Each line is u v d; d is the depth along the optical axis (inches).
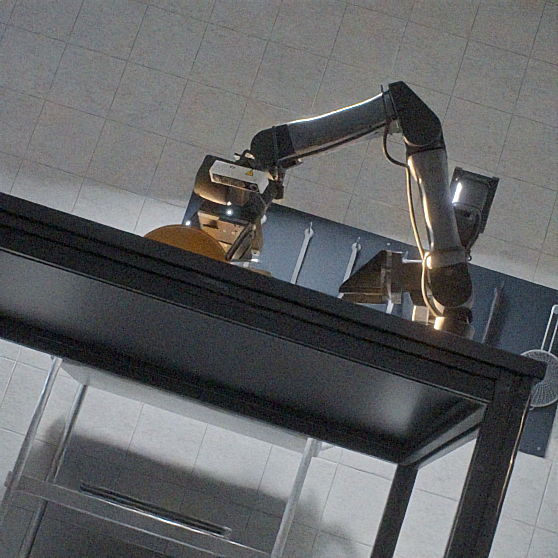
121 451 142.31
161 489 141.47
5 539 140.11
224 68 152.14
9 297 91.10
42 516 138.22
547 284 146.98
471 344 60.09
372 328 60.57
